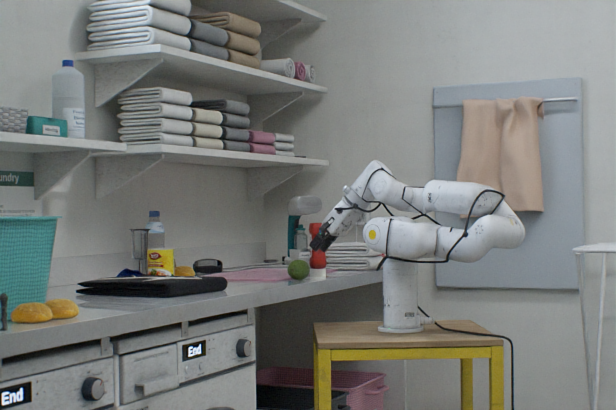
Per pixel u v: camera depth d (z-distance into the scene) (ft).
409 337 8.410
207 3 11.304
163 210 10.818
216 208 11.861
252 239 12.679
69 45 9.379
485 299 11.714
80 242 9.497
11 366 5.673
